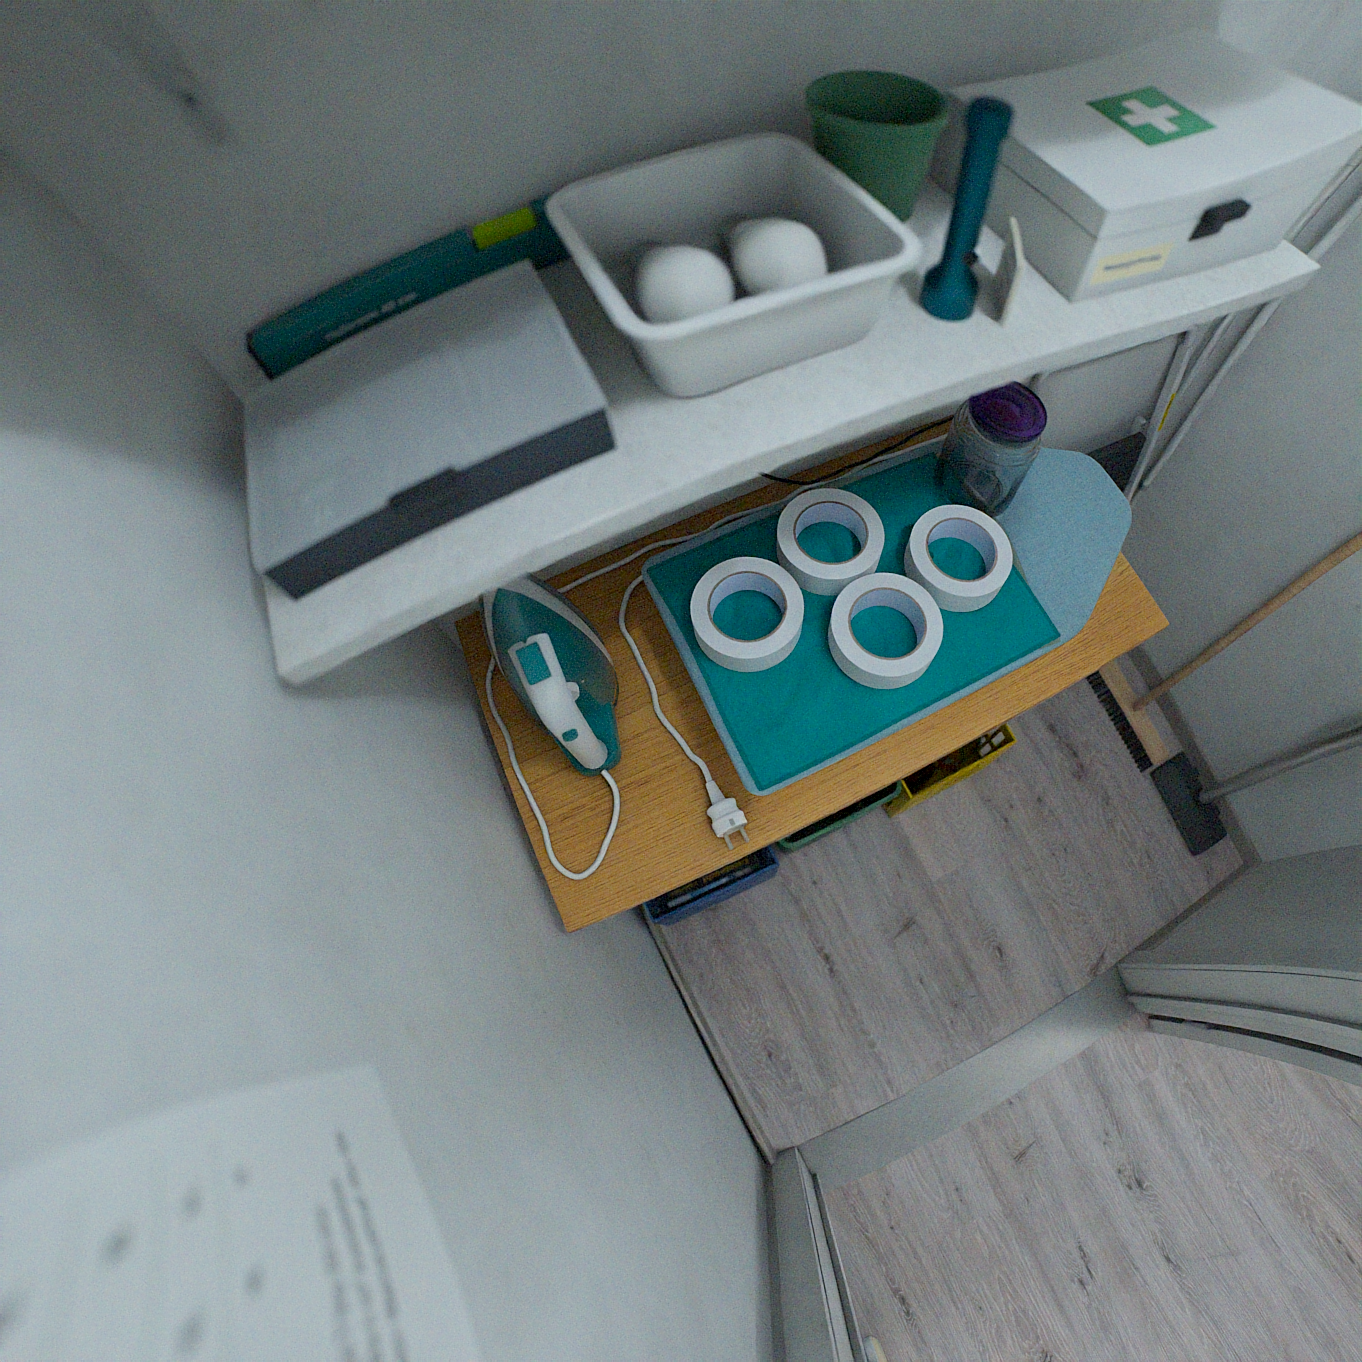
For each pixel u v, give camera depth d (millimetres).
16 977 151
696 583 789
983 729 800
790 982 1479
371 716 532
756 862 1510
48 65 276
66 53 275
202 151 317
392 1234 235
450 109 360
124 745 228
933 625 711
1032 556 779
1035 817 1573
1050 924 1478
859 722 719
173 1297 154
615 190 402
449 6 311
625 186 403
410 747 593
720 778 800
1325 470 933
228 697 327
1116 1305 1147
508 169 418
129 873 203
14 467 216
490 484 373
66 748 196
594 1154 509
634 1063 802
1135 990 1356
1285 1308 1136
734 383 406
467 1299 254
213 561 359
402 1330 213
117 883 195
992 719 804
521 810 799
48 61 275
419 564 377
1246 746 1374
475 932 539
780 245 379
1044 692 811
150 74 285
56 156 297
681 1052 1136
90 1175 148
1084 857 1527
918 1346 1145
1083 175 366
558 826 790
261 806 318
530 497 388
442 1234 266
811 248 382
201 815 263
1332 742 1005
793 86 437
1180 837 1519
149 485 306
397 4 301
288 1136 214
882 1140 1325
